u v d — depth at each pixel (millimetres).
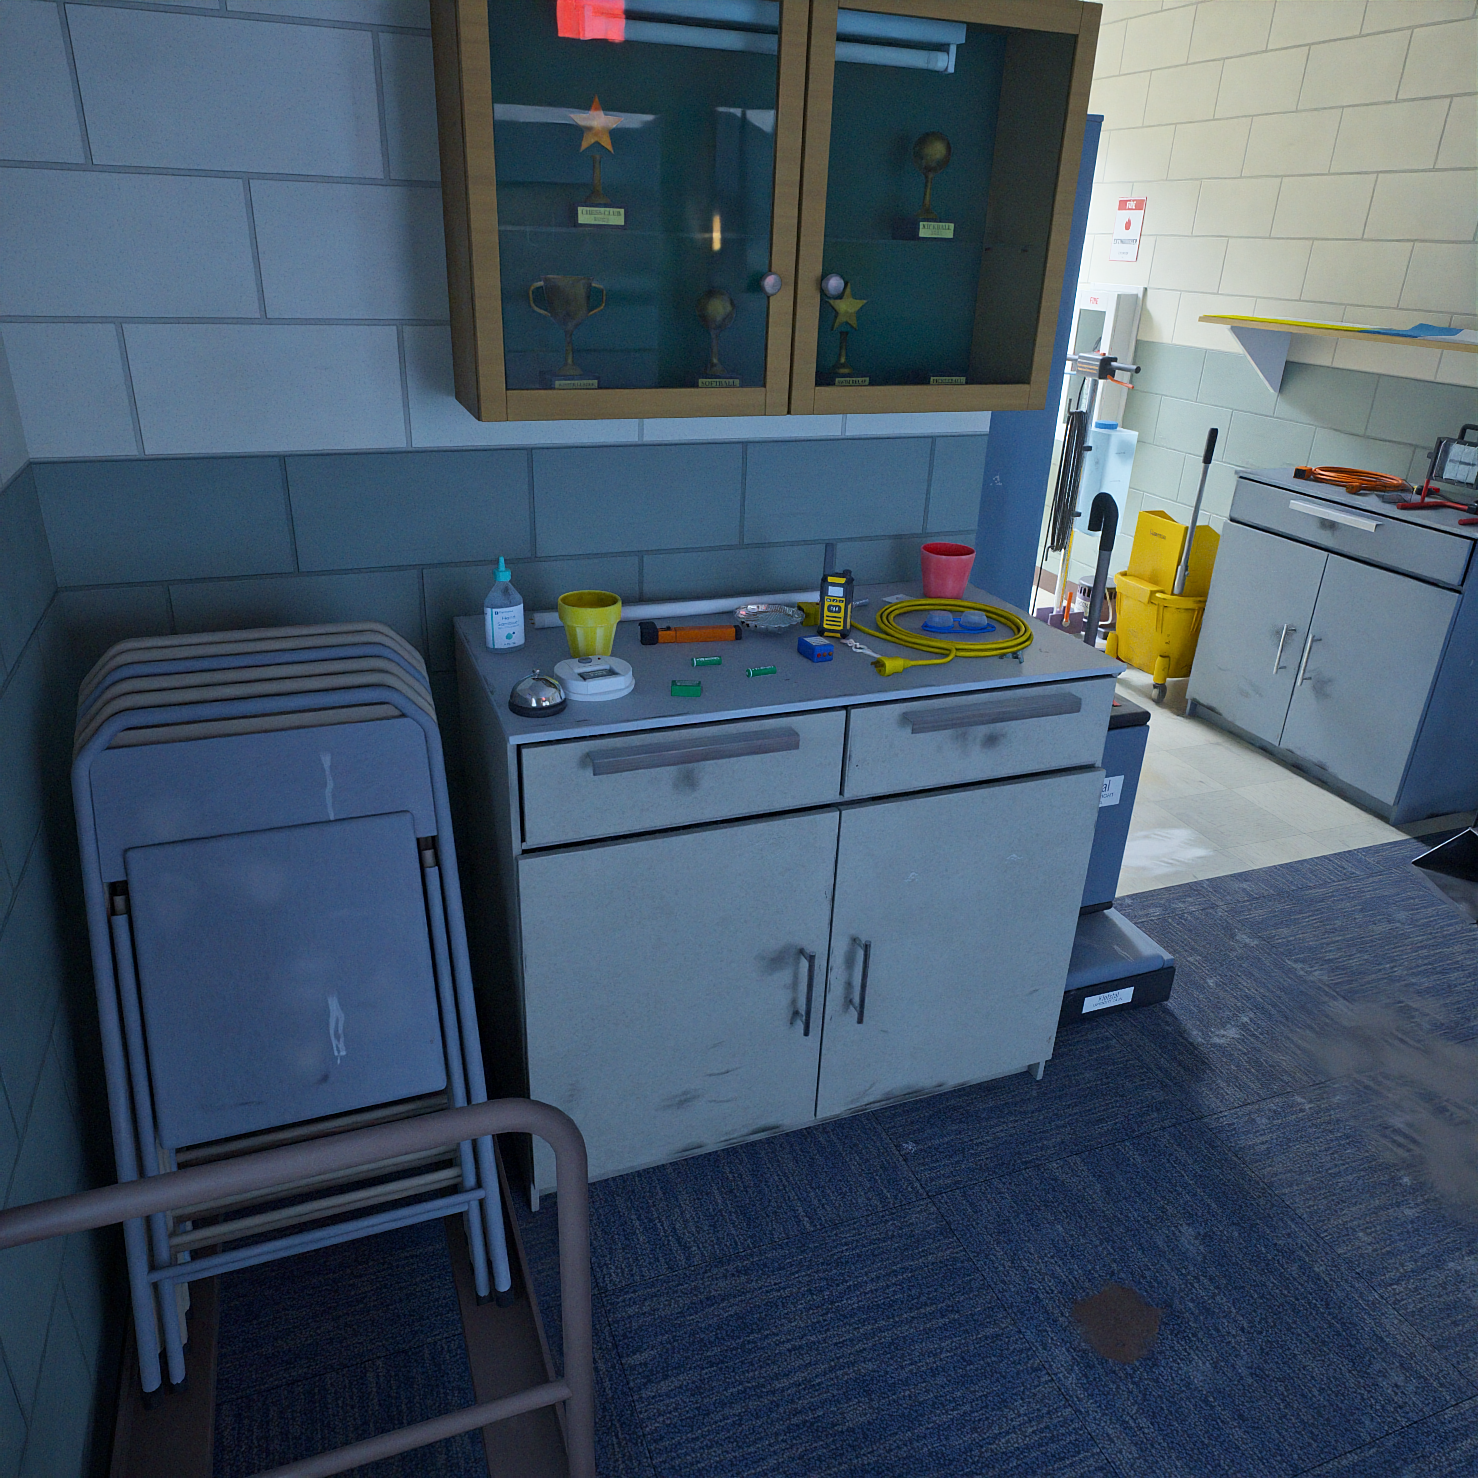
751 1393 1658
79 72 1536
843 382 1949
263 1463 1540
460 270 1665
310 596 1922
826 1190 2016
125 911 1452
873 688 1771
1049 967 2146
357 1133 814
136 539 1791
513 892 1692
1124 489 4414
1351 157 3740
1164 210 4545
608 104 1765
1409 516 3196
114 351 1679
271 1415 1602
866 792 1821
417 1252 1864
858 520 2242
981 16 1682
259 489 1826
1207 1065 2362
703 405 1767
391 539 1932
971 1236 1934
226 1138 1848
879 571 2307
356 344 1792
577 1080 1842
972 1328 1770
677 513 2100
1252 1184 2064
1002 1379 1692
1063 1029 2454
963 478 2290
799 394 1817
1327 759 3554
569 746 1596
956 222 1915
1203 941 2786
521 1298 1586
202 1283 1590
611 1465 1554
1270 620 3702
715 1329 1753
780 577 2230
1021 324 2002
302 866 1493
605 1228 1923
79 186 1586
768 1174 2046
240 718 1513
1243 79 4110
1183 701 4264
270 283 1716
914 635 1966
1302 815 3431
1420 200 3534
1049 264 1883
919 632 2032
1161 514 4216
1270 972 2675
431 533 1952
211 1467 1385
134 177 1604
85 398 1690
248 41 1589
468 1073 1556
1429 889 3054
